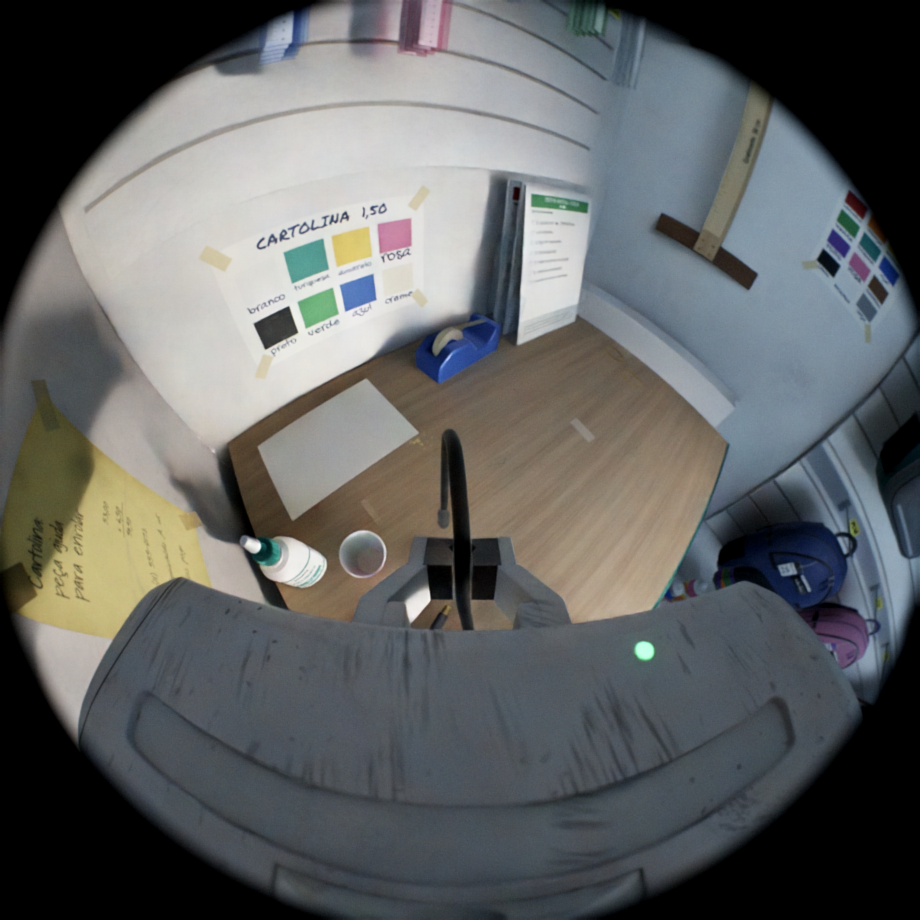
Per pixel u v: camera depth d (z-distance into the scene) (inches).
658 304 21.57
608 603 11.50
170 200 3.52
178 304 7.31
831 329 7.46
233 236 7.18
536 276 16.92
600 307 22.17
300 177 6.67
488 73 5.07
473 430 16.06
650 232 17.38
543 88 6.44
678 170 10.81
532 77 5.64
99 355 4.11
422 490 13.96
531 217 13.20
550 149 11.09
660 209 14.98
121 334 5.60
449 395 17.32
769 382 15.36
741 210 9.05
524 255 15.05
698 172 9.57
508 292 17.97
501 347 20.31
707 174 9.09
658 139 9.64
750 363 16.38
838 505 10.49
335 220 9.89
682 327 20.81
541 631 2.14
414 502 13.60
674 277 18.47
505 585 3.31
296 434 15.00
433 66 4.11
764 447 18.22
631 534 13.40
